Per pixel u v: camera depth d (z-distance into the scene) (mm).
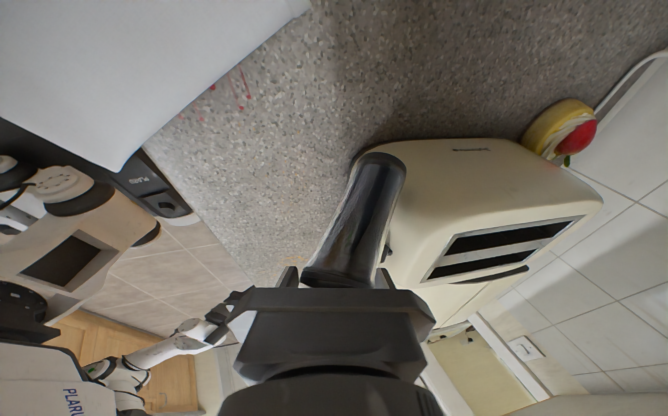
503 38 225
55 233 459
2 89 153
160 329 1982
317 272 185
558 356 581
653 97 305
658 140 314
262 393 70
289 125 240
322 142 264
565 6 216
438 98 257
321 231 394
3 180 577
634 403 407
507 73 254
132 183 774
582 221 285
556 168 272
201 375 2299
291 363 91
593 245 426
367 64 213
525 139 329
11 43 134
